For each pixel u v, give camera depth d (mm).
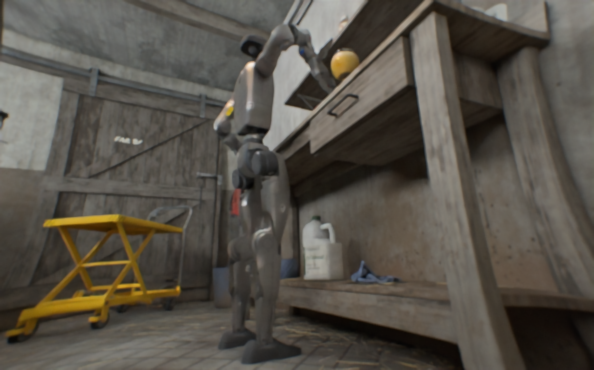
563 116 829
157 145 3283
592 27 832
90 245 2818
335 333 1362
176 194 3211
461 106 863
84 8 2779
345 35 1417
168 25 2879
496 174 940
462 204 607
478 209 618
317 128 1155
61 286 2058
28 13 2916
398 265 1250
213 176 3391
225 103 3804
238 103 1341
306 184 1982
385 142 1088
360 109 917
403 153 1197
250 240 1077
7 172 2797
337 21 1929
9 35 3101
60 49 3212
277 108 2765
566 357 803
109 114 3168
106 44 3133
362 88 920
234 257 1247
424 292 678
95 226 2322
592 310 675
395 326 736
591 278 717
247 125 1279
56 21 2942
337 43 1464
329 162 1717
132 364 1055
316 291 1077
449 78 695
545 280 823
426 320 661
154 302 2906
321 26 2125
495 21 794
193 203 3262
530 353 851
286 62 2674
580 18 853
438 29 725
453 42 837
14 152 2850
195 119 3518
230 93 3885
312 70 1205
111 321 2100
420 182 1191
